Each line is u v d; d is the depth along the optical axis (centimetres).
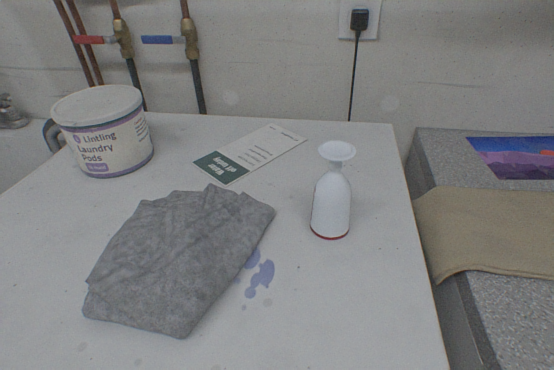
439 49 71.2
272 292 39.6
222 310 38.0
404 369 32.3
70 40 84.0
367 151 63.4
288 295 39.2
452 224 54.2
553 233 52.4
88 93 60.2
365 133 68.9
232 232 44.4
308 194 53.8
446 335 53.2
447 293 54.3
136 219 45.9
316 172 58.6
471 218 55.3
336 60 76.3
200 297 35.2
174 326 33.5
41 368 33.8
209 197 49.2
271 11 72.1
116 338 35.7
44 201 54.6
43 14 81.2
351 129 70.4
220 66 81.8
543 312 43.3
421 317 36.6
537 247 50.1
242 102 86.8
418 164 77.7
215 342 35.1
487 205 57.8
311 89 81.5
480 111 77.9
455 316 50.4
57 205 53.6
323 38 73.8
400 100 79.6
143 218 46.0
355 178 56.8
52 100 96.5
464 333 47.0
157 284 34.1
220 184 56.7
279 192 54.5
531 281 46.7
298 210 50.9
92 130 52.8
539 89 73.1
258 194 54.2
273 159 62.2
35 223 50.4
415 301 38.1
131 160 59.0
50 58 88.1
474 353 43.9
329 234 45.0
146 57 83.5
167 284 34.3
